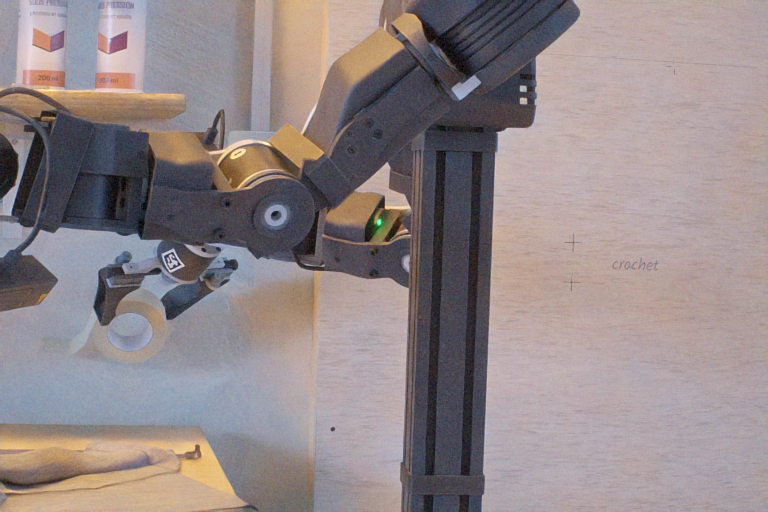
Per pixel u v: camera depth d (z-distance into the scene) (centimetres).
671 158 186.2
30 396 176.9
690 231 187.1
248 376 182.0
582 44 183.1
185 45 178.4
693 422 188.6
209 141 164.0
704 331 188.2
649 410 187.3
